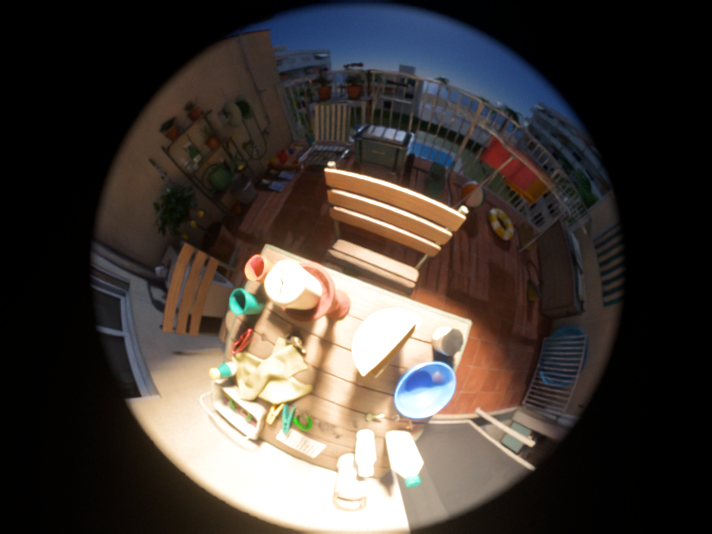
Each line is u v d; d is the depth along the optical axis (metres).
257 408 0.264
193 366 0.349
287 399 0.284
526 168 0.523
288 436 0.254
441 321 0.365
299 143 1.706
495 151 0.623
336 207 0.551
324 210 1.351
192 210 0.864
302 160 1.383
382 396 0.310
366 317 0.376
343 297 0.380
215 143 0.648
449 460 0.264
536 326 0.903
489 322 0.998
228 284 0.962
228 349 0.343
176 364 0.258
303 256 1.218
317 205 1.371
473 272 1.141
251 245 1.272
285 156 1.487
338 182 0.431
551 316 0.815
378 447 0.246
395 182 1.447
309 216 1.336
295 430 0.266
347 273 0.658
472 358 0.919
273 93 0.848
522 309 0.993
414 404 0.279
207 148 0.678
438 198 1.383
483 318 1.015
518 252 1.188
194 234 0.987
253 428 0.234
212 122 0.525
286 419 0.260
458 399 0.809
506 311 1.010
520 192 0.852
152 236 0.466
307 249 1.236
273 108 1.041
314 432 0.268
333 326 0.371
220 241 1.025
